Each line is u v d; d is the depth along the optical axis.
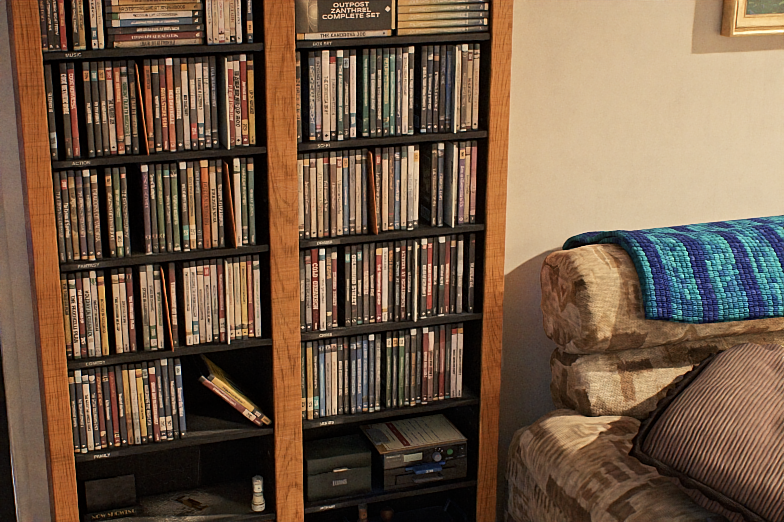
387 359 2.595
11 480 2.688
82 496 2.627
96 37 2.207
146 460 2.651
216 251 2.387
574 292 2.559
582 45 2.749
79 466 2.605
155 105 2.276
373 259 2.517
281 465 2.564
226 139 2.338
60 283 2.303
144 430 2.454
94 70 2.224
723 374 2.352
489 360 2.657
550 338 2.700
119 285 2.357
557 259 2.632
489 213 2.555
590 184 2.858
